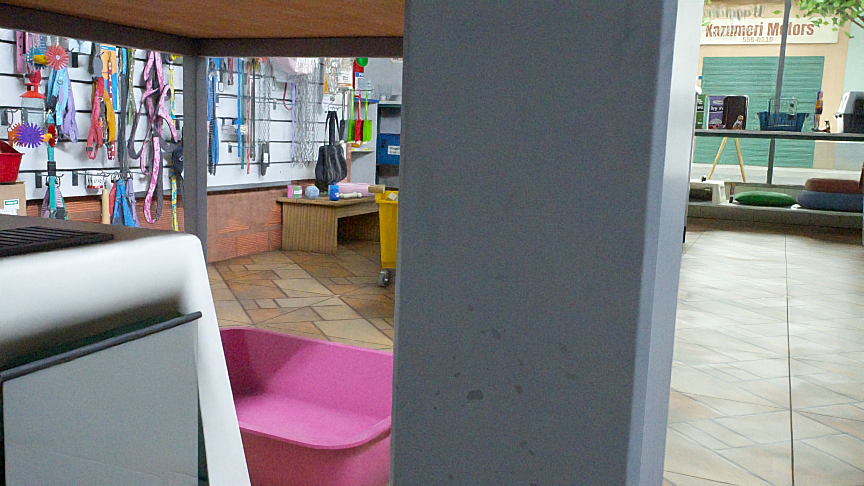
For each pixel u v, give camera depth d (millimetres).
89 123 2790
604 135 103
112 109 2733
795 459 1591
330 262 3660
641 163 101
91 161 2813
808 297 3272
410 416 119
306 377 1288
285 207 3951
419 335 116
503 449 113
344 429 1187
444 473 118
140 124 3010
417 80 112
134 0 953
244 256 3733
